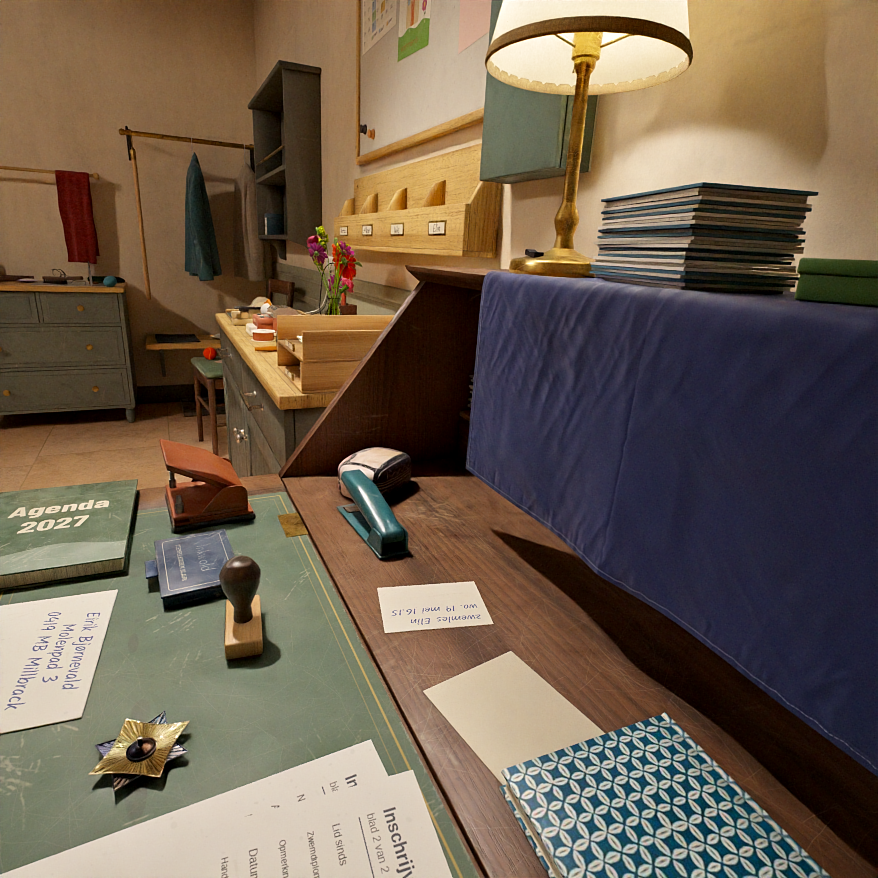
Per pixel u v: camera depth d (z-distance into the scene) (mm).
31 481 2547
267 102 2778
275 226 2990
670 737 381
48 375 3147
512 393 583
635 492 434
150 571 544
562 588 577
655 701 435
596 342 463
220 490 659
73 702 404
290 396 1106
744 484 353
